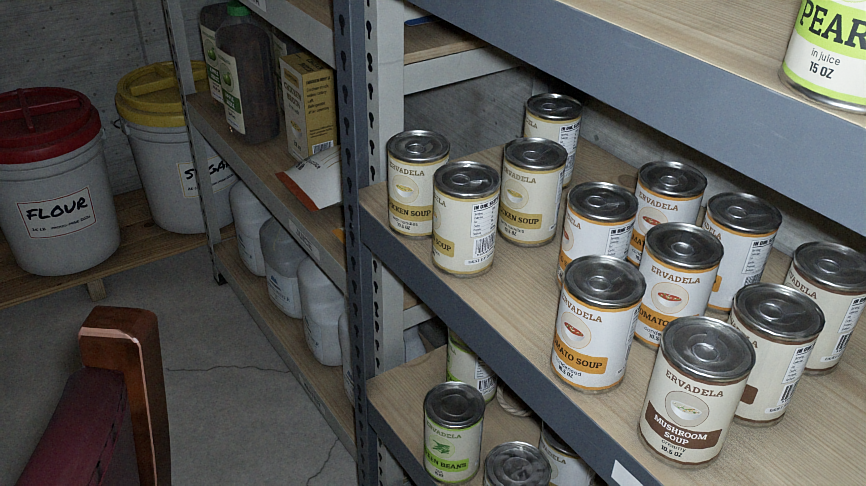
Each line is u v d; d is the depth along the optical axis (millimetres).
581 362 628
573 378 642
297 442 1568
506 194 799
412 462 1003
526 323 718
